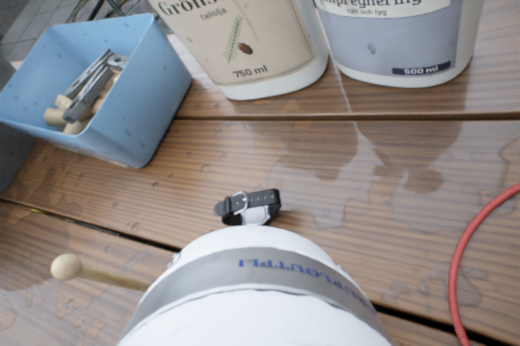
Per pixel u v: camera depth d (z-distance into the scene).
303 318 0.060
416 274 0.182
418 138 0.214
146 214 0.296
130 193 0.318
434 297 0.174
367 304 0.082
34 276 0.328
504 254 0.169
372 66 0.229
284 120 0.281
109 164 0.353
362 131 0.235
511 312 0.159
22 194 0.407
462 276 0.172
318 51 0.255
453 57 0.202
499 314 0.160
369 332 0.065
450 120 0.211
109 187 0.336
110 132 0.276
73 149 0.361
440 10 0.175
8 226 0.389
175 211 0.282
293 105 0.274
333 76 0.268
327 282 0.077
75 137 0.264
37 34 3.047
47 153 0.423
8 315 0.319
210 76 0.287
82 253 0.311
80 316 0.278
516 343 0.155
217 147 0.293
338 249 0.206
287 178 0.246
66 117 0.344
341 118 0.253
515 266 0.165
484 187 0.185
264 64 0.253
